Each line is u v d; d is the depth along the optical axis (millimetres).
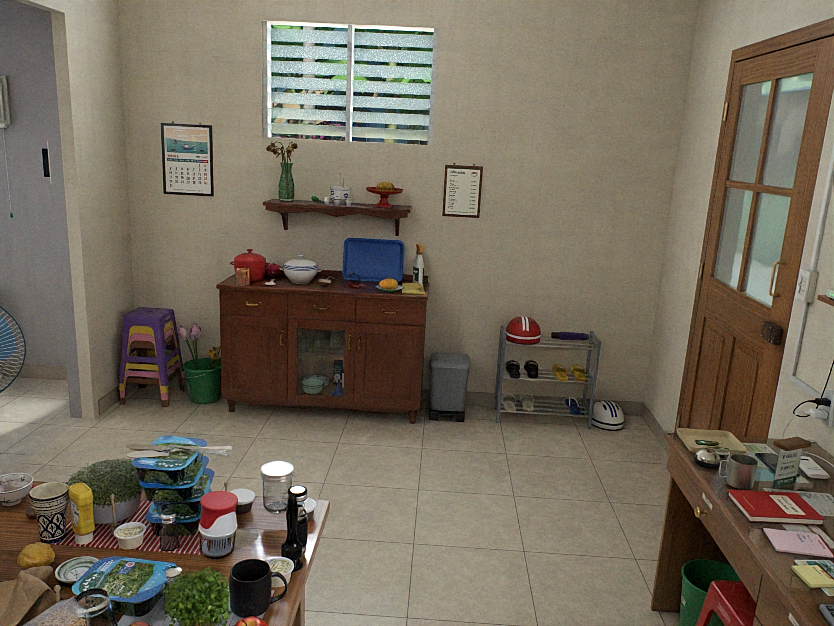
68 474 3575
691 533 2645
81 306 4087
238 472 3684
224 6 4231
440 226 4502
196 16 4253
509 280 4569
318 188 4478
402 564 2957
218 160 4463
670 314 4284
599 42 4184
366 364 4303
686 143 4174
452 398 4492
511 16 4171
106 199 4258
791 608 1623
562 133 4324
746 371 3200
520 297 4594
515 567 2975
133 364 4448
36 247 4662
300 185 4478
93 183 4090
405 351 4264
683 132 4239
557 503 3527
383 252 4543
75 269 4033
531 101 4285
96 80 4056
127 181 4524
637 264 4504
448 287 4599
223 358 4329
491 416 4612
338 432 4244
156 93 4377
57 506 1686
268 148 4151
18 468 3611
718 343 3537
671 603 2724
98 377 4287
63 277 4048
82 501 1676
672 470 2536
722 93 3664
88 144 4007
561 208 4438
